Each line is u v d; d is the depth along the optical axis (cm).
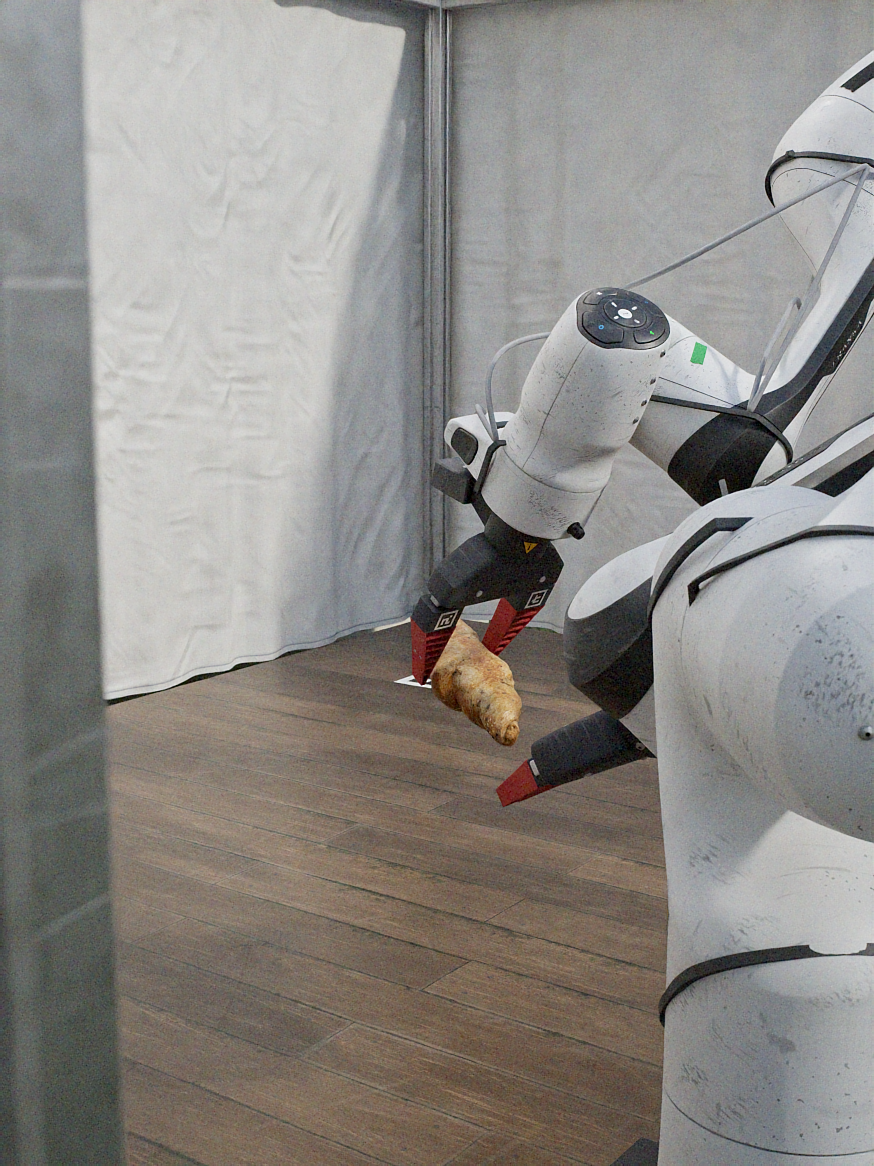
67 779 12.5
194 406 200.0
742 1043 60.8
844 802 51.3
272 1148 92.0
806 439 207.3
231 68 199.0
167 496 196.1
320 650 220.6
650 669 81.6
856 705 50.0
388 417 232.5
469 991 113.0
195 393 199.9
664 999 65.2
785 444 114.7
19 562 11.8
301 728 181.1
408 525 240.3
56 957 12.6
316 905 128.8
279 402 212.4
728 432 113.3
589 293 111.5
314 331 215.6
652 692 82.4
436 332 233.5
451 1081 100.0
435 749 173.0
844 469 79.1
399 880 134.4
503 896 130.9
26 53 11.4
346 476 226.2
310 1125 94.6
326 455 220.2
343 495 226.1
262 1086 99.2
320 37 210.5
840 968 59.5
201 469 202.2
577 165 220.2
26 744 12.1
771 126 203.9
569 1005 110.8
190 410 199.4
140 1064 102.0
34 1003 12.4
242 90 200.7
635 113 213.7
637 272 216.8
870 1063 60.1
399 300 231.3
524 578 124.6
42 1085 12.6
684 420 115.0
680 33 209.1
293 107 208.6
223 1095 98.1
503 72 226.5
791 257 204.7
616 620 81.9
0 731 12.0
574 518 117.1
